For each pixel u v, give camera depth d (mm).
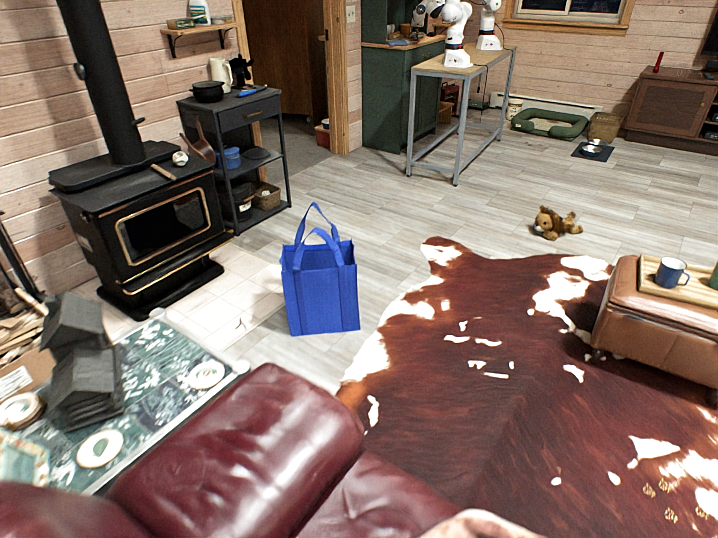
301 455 1039
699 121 3883
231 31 2771
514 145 4268
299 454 1040
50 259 2359
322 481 1045
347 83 3806
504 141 4363
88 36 1789
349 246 2169
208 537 891
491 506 1479
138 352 1373
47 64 2064
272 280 2532
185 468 995
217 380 1265
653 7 4045
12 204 2137
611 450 1638
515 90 5083
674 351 1726
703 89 3766
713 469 1573
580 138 4400
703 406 1789
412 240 2874
